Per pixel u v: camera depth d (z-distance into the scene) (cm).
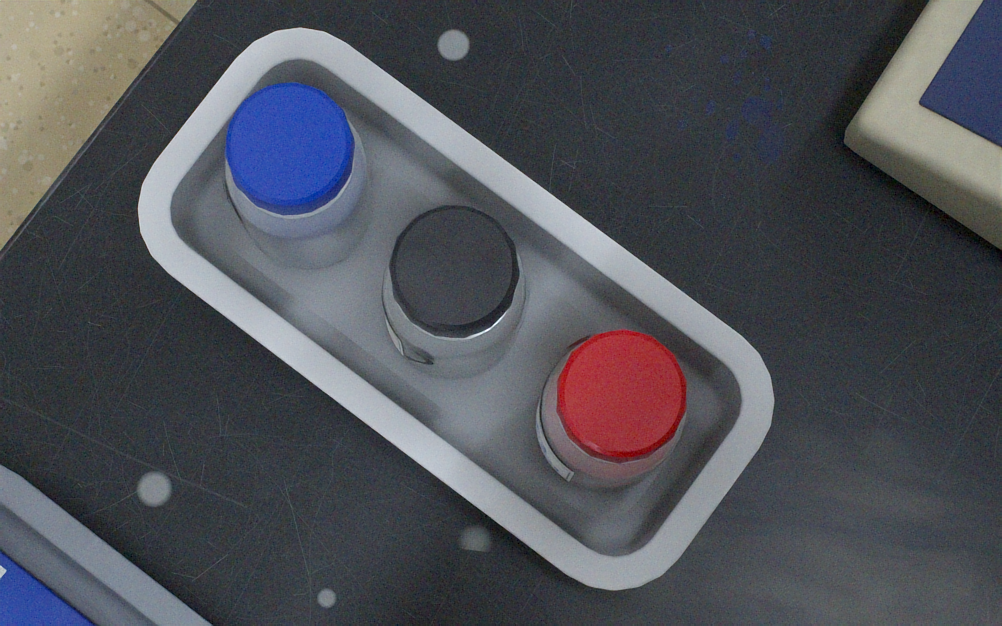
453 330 59.7
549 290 68.6
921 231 69.5
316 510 67.9
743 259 69.3
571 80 70.0
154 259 68.9
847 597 67.9
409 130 66.7
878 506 68.3
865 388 68.8
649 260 69.2
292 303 68.3
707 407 68.0
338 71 66.8
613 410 59.4
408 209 68.9
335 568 67.7
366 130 68.9
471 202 68.5
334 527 67.8
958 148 65.2
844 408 68.7
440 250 59.9
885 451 68.5
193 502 67.9
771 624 67.7
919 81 66.1
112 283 68.8
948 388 68.8
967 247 69.5
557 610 67.6
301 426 68.3
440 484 68.1
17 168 150.6
